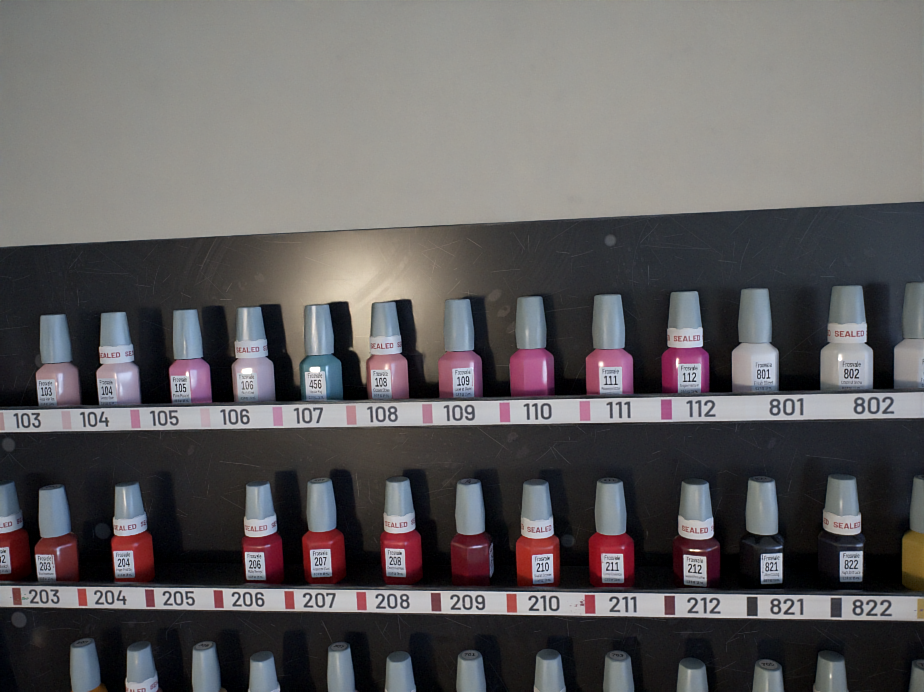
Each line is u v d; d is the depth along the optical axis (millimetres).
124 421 518
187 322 538
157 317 582
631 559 515
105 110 577
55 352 548
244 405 507
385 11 544
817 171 519
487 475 562
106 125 578
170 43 566
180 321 537
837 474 510
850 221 515
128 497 553
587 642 565
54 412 524
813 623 544
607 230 535
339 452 574
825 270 520
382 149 554
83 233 589
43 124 584
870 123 512
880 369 521
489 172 546
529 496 514
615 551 507
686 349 491
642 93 528
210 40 562
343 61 551
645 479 548
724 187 528
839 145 516
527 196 545
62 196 588
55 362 549
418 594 505
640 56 526
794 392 463
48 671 623
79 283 587
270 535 545
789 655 548
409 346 560
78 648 577
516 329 519
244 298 572
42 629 620
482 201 549
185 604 526
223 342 577
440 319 555
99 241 588
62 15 574
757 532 501
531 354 511
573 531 558
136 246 578
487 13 536
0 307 597
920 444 523
